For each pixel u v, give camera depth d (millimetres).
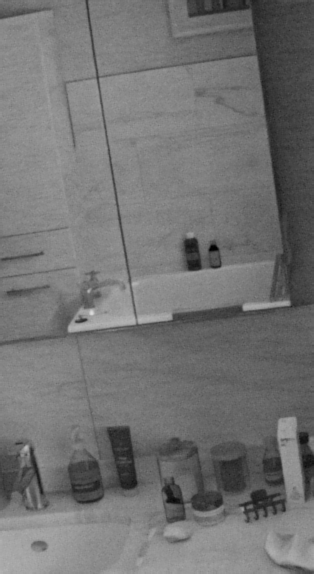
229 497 2507
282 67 2374
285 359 2550
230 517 2415
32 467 2530
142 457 2609
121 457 2547
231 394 2575
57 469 2616
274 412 2586
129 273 2369
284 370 2557
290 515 2391
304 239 2482
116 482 2624
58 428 2603
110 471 2616
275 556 2178
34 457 2532
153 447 2614
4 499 2577
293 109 2400
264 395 2575
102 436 2607
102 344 2543
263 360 2551
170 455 2471
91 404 2585
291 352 2545
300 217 2468
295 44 2360
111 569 2257
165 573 2219
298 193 2453
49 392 2577
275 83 2384
